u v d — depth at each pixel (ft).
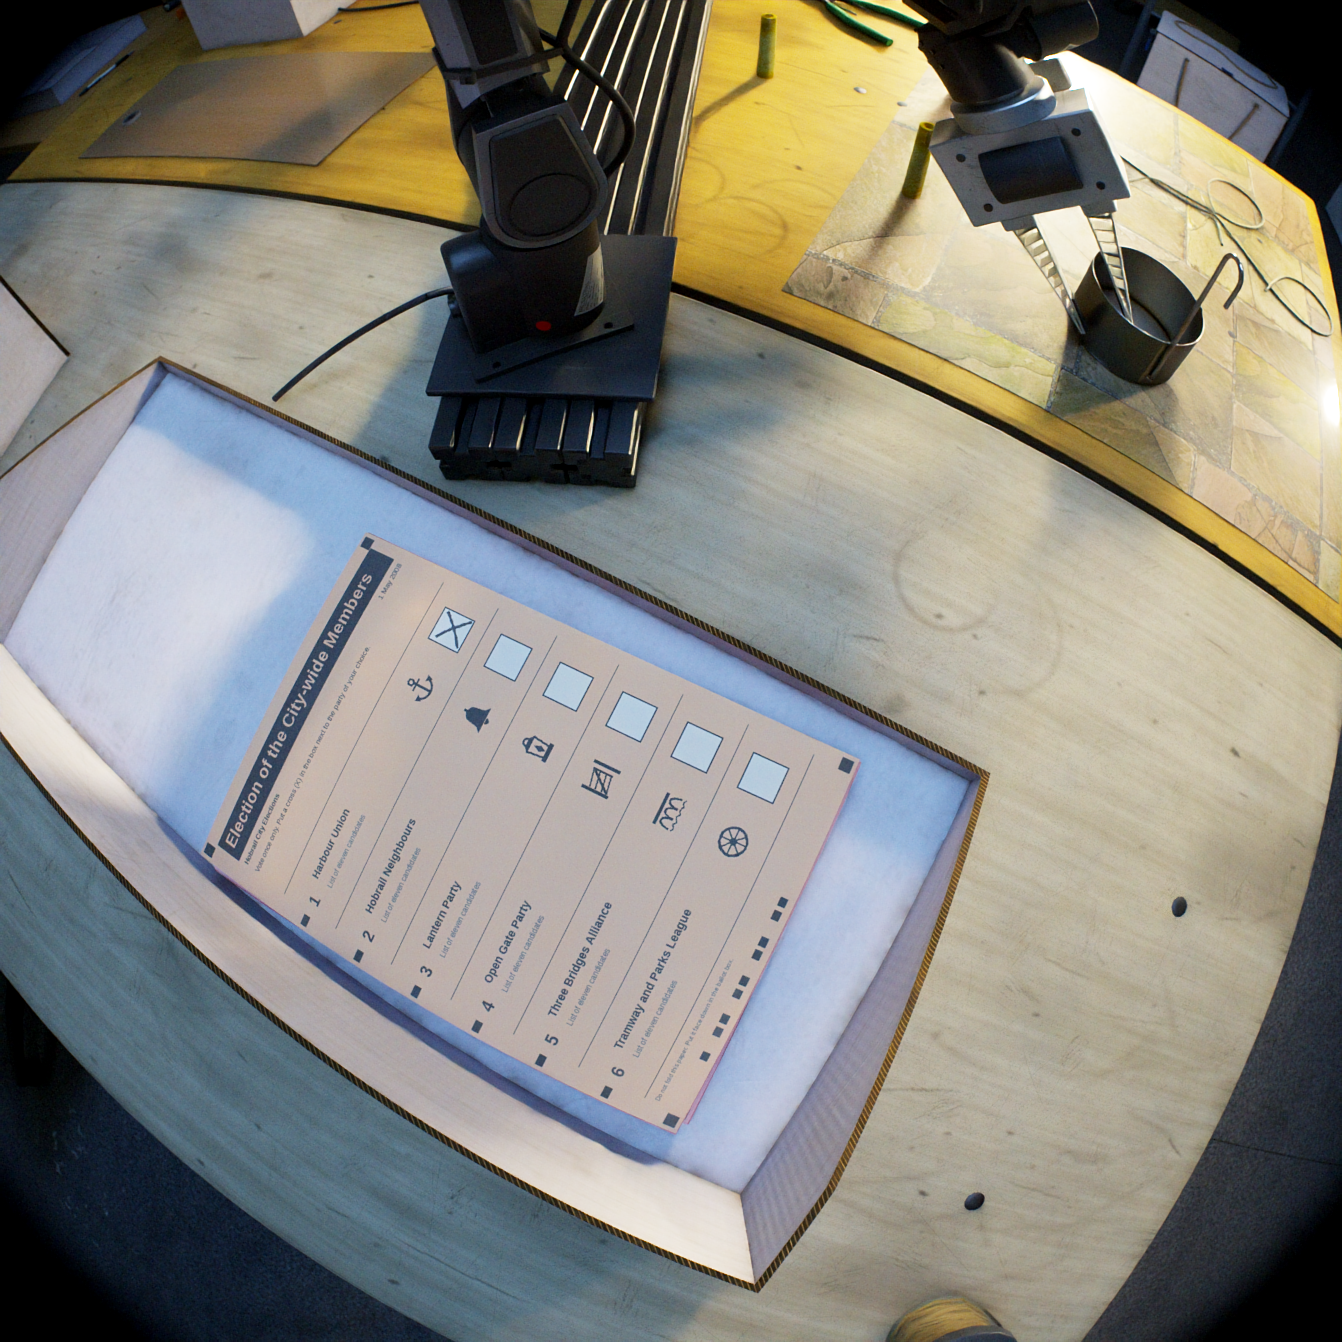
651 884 1.252
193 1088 1.235
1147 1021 1.245
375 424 1.629
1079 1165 1.167
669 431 1.600
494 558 1.517
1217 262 1.788
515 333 1.453
